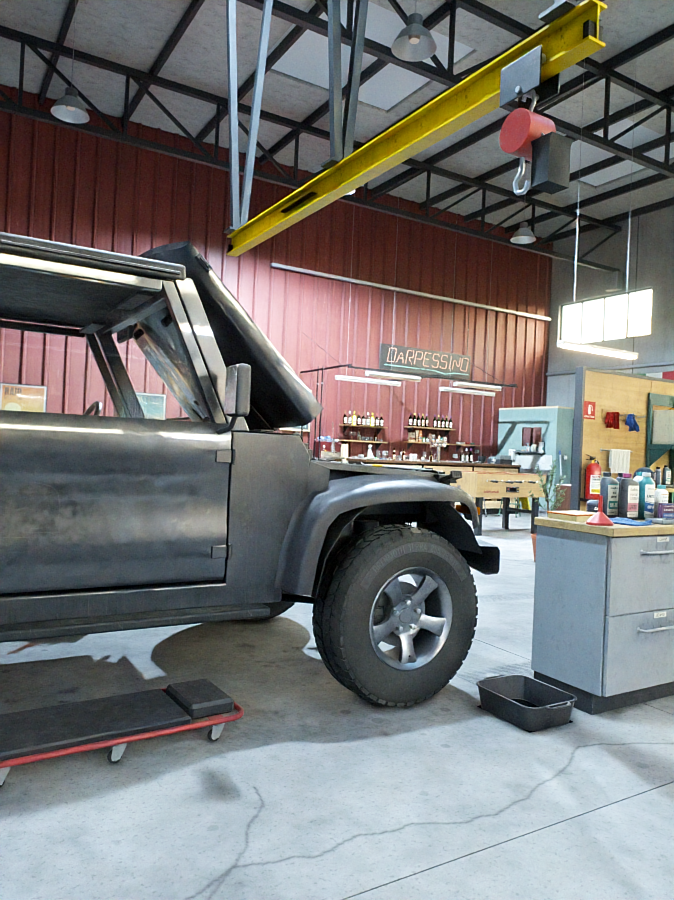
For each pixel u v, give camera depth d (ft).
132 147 39.499
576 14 7.629
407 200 49.762
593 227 52.672
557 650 10.644
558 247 57.162
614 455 25.334
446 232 51.591
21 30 31.071
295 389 9.630
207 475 8.773
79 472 7.962
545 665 10.834
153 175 40.150
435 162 42.015
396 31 30.214
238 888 5.786
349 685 9.686
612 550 9.940
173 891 5.710
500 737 9.141
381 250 48.633
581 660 10.250
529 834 6.818
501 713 9.759
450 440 52.181
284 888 5.814
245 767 7.965
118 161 38.973
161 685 10.517
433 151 41.604
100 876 5.863
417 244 50.289
